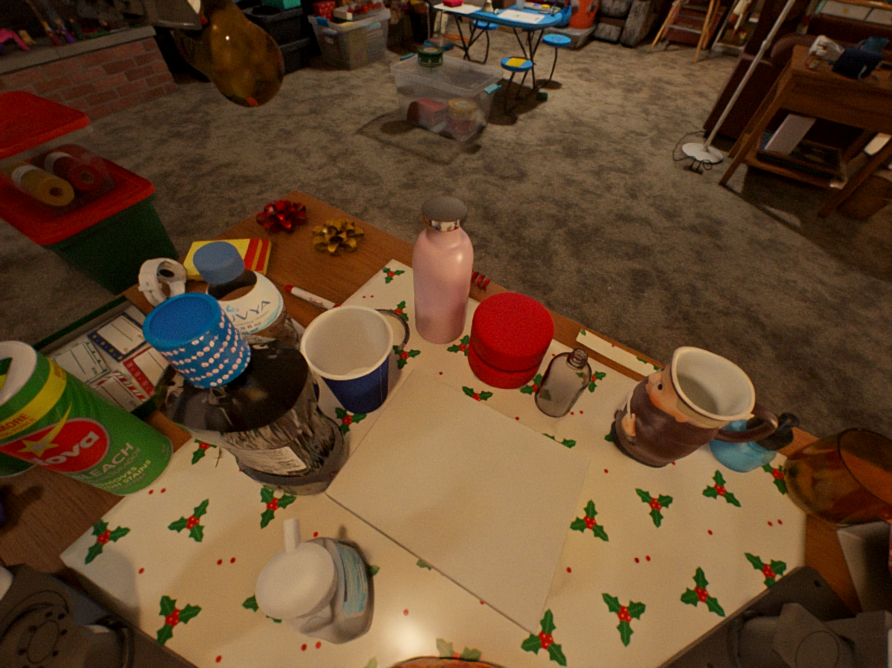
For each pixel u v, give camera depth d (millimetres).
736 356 1440
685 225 1954
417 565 343
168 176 2054
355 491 317
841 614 321
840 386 1372
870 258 1849
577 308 1562
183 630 307
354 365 455
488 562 288
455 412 365
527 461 338
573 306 1568
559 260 1746
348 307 387
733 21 2326
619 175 2243
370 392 388
